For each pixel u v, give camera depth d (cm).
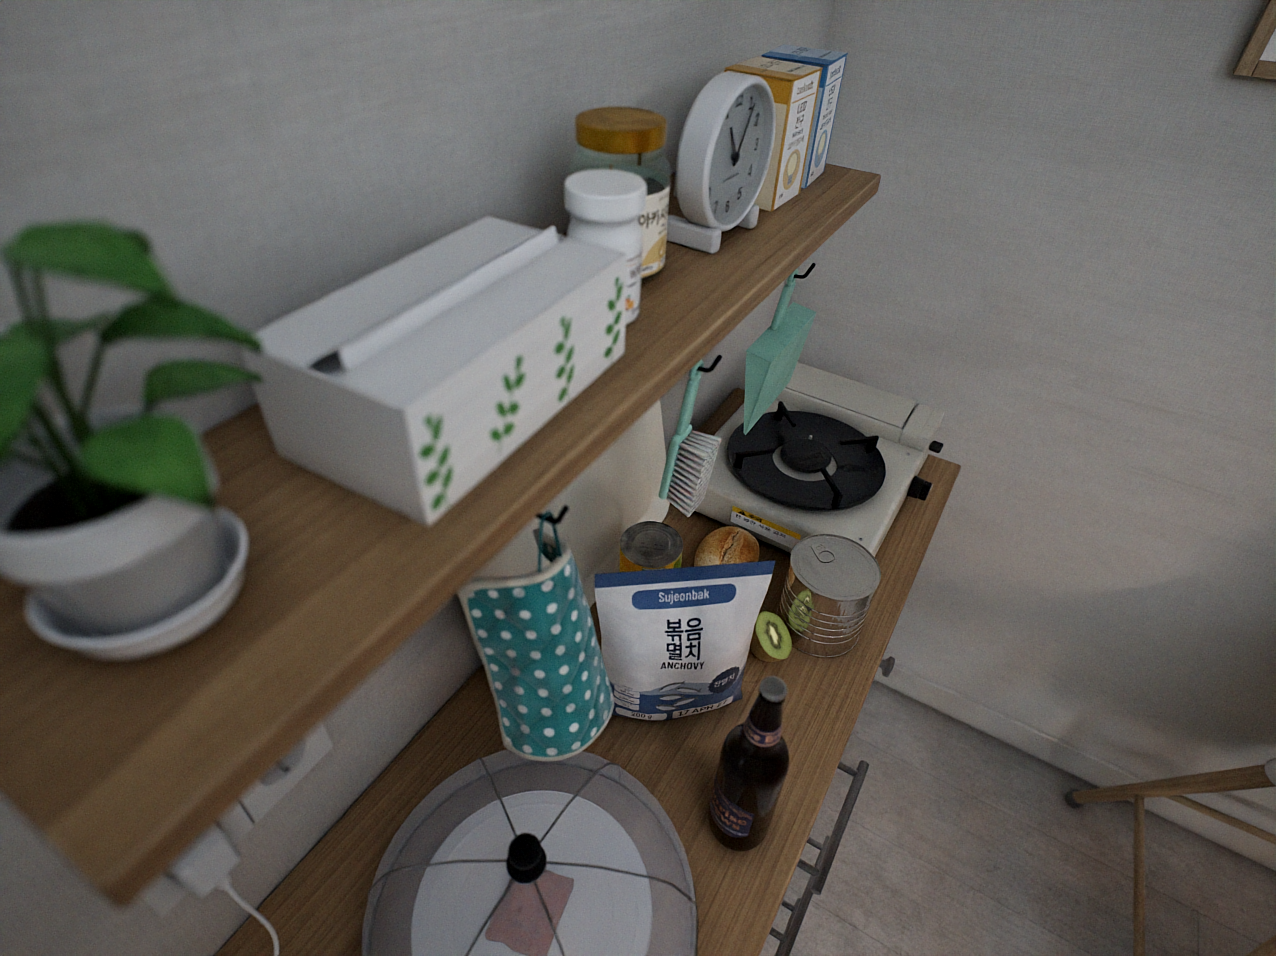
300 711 30.2
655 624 70.0
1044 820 154.5
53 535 25.5
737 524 101.2
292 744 30.6
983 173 108.5
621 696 76.2
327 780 68.0
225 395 44.6
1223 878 146.9
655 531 89.2
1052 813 155.7
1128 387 114.1
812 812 73.6
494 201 59.2
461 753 77.0
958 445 134.5
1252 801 143.1
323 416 37.3
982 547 143.7
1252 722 134.0
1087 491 126.6
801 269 131.8
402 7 45.5
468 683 83.5
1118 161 99.3
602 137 53.0
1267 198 93.5
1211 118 92.1
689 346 53.3
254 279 43.5
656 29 70.2
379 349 37.2
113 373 38.4
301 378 36.3
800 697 83.7
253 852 62.5
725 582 69.4
